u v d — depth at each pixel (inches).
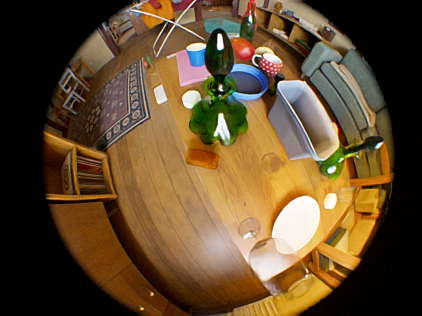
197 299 20.31
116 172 29.87
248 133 13.44
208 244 26.34
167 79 15.33
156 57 41.03
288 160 12.84
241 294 21.16
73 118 35.25
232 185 12.33
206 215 28.04
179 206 28.42
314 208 11.02
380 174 11.94
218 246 26.22
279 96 9.07
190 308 16.65
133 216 27.32
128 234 25.85
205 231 27.14
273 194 12.10
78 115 36.10
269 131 13.53
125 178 29.57
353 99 17.77
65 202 8.21
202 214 28.09
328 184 12.14
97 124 33.50
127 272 12.78
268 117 13.55
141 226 26.80
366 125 16.21
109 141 31.73
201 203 28.65
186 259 25.08
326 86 26.87
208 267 24.56
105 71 43.69
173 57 16.74
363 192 17.80
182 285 22.24
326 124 8.50
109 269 8.79
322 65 22.77
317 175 12.44
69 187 11.79
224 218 11.63
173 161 30.69
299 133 9.10
